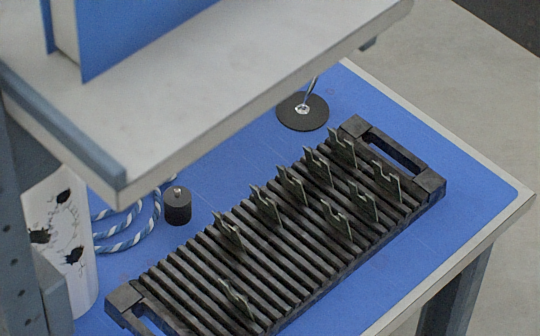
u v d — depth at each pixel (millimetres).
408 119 1733
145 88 938
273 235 1548
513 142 2957
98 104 924
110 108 922
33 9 995
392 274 1549
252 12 1001
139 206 1597
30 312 1144
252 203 1582
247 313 1455
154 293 1487
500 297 2644
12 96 919
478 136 2966
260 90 941
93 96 930
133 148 896
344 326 1493
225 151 1678
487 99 3053
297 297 1487
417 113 1744
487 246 1623
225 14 998
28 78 941
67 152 894
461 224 1608
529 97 3065
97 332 1472
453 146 1701
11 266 1075
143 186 887
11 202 1019
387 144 1657
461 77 3103
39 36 973
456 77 3102
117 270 1536
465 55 3159
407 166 1650
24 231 1059
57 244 1354
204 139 913
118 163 859
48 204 1296
